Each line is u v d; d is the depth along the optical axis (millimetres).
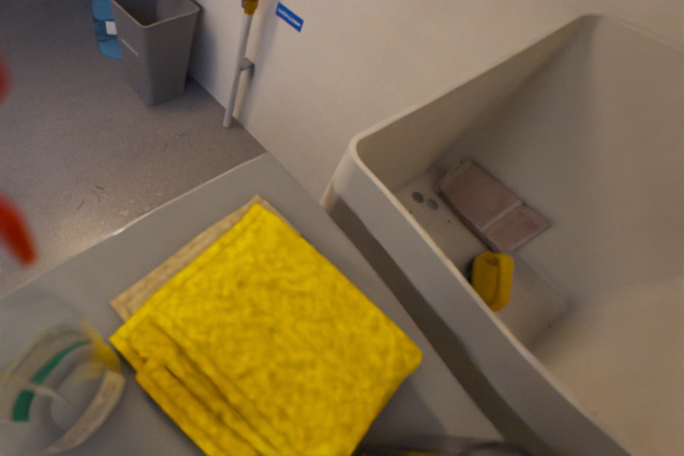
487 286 614
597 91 502
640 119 487
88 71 1608
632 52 468
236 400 257
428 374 295
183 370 272
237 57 1152
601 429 271
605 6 500
